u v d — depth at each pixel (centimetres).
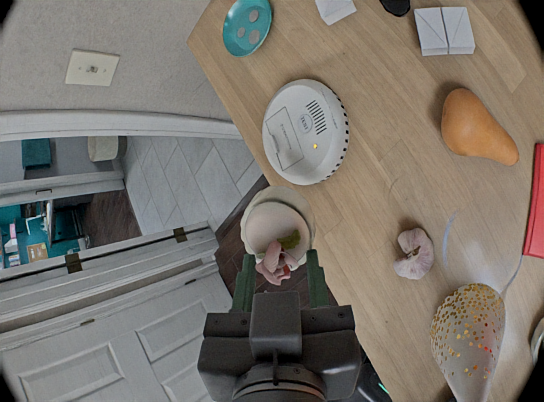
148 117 63.6
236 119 48.1
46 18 28.4
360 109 35.3
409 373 33.2
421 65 29.4
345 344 16.1
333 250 39.7
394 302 34.6
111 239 320.3
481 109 21.4
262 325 15.8
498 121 23.9
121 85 52.3
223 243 193.5
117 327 124.4
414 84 30.4
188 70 62.4
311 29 38.0
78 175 232.2
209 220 199.8
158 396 117.8
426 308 31.7
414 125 31.2
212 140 190.9
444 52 26.7
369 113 34.6
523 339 21.8
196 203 206.7
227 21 45.0
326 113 34.2
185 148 209.2
